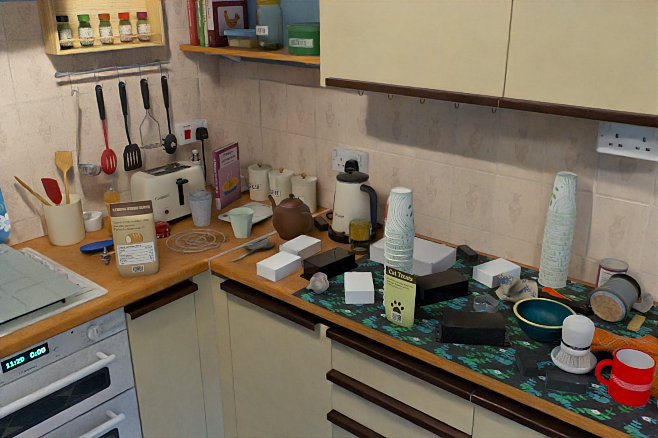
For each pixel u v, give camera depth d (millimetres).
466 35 1549
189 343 2069
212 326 2134
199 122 2585
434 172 2082
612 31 1330
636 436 1222
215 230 2194
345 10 1766
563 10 1383
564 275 1799
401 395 1648
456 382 1503
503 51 1499
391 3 1663
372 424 1755
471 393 1469
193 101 2579
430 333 1583
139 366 1929
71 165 2165
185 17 2456
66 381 1672
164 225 2178
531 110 1467
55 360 1700
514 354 1492
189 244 2132
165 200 2255
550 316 1596
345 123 2273
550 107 1436
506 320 1640
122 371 1883
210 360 2164
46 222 2113
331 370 1796
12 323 1634
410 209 1605
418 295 1731
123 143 2373
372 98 2163
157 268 1916
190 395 2128
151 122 2447
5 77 1991
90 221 2230
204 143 2674
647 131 1433
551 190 1833
